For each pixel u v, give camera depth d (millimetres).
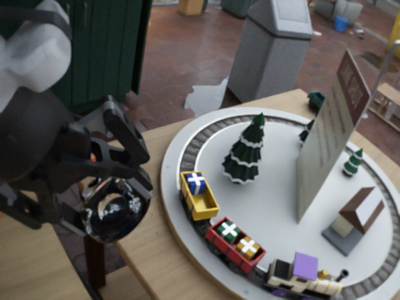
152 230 579
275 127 884
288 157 795
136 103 2218
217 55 3093
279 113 945
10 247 379
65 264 386
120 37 1802
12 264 362
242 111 908
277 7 2028
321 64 3593
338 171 795
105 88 1961
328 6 5476
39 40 154
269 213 643
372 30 6257
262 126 723
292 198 688
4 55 171
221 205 635
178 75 2634
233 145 663
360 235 628
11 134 180
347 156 856
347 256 586
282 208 660
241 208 639
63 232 1358
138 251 539
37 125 194
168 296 487
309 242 604
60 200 1486
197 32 3468
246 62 2354
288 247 586
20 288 341
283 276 476
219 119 854
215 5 4490
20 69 151
